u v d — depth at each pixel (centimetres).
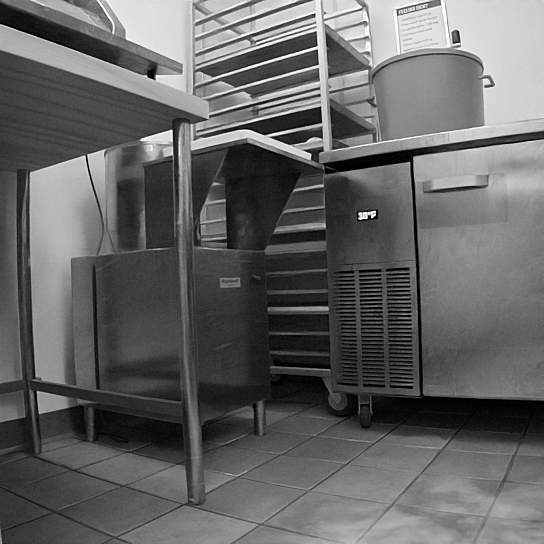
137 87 99.5
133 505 113.2
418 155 159.9
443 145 149.0
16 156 137.1
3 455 147.0
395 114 178.5
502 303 141.1
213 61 219.3
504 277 140.8
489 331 143.0
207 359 145.9
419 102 172.0
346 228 168.0
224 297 153.7
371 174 163.3
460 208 147.5
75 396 137.5
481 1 210.6
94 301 159.3
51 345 166.8
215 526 102.6
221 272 153.1
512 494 107.6
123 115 111.3
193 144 140.7
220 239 216.9
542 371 134.9
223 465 141.0
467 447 144.2
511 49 204.7
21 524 100.8
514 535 88.5
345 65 227.4
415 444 151.1
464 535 91.3
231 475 133.7
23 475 130.7
